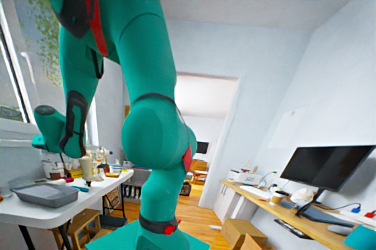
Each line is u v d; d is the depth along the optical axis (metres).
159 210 0.324
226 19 1.459
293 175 1.245
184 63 1.695
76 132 0.464
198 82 2.822
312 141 1.309
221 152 2.137
